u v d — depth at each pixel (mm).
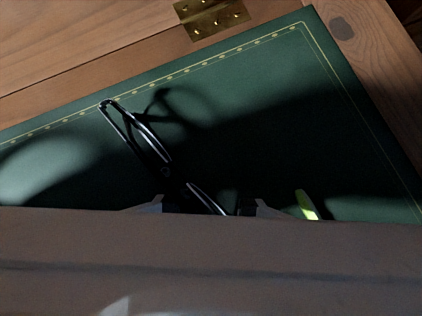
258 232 81
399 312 51
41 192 160
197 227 82
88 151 161
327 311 51
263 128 156
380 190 149
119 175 158
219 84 160
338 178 151
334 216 149
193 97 161
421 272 63
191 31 165
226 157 156
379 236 82
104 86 165
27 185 161
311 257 67
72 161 161
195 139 158
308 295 55
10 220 81
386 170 150
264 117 157
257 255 67
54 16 172
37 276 57
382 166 151
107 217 87
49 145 162
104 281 57
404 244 77
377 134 153
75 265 60
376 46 158
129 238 73
